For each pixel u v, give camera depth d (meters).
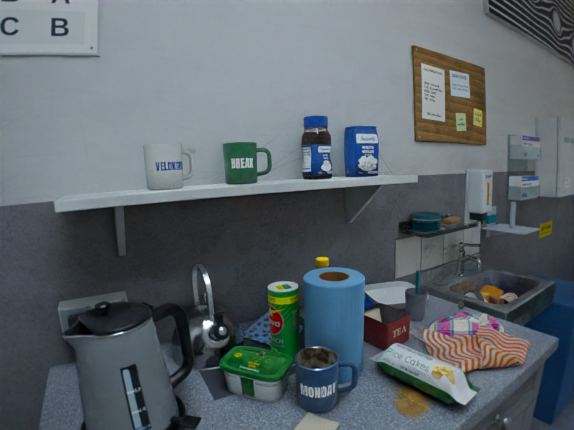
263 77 0.905
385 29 1.108
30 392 0.689
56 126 0.672
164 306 0.563
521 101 1.658
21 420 0.679
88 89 0.696
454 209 1.410
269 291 0.711
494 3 1.409
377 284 1.141
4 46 0.589
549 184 1.739
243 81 0.877
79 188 0.712
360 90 1.078
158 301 0.830
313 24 0.963
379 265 1.209
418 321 0.902
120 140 0.745
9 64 0.605
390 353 0.650
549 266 2.102
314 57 0.978
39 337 0.694
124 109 0.741
